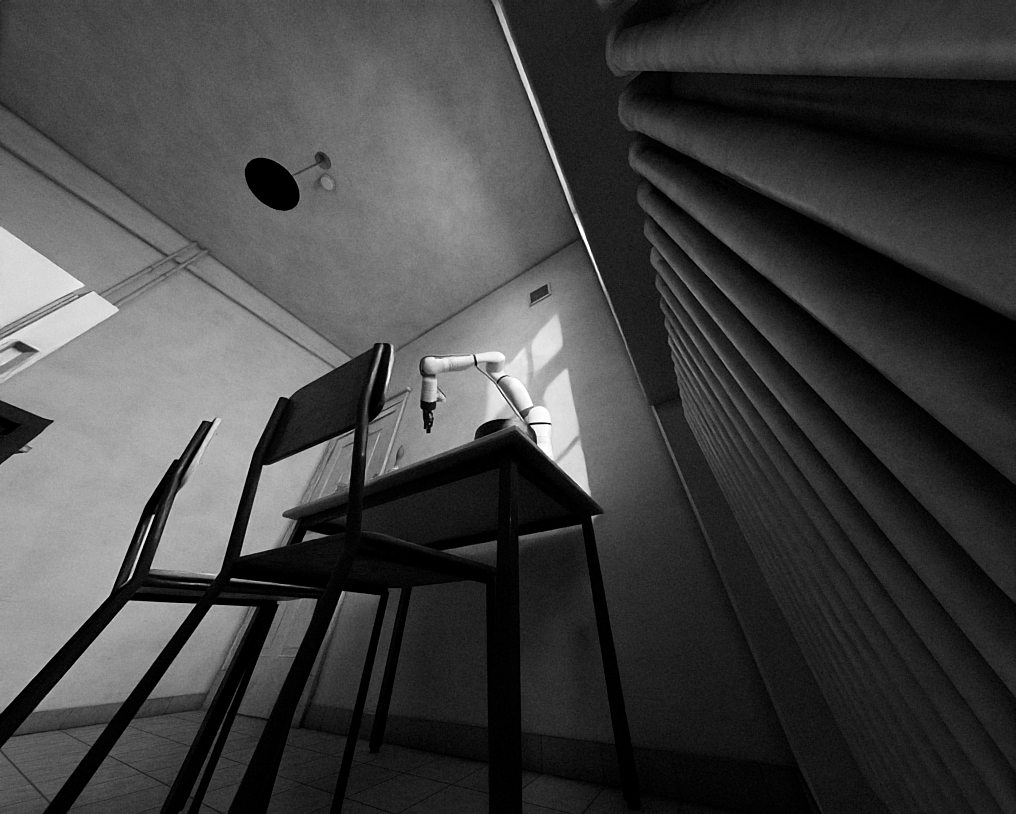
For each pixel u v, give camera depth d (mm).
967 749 146
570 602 1084
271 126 2088
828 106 137
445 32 1779
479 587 1312
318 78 1915
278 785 832
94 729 1449
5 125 1965
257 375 2777
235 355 2676
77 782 335
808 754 470
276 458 565
